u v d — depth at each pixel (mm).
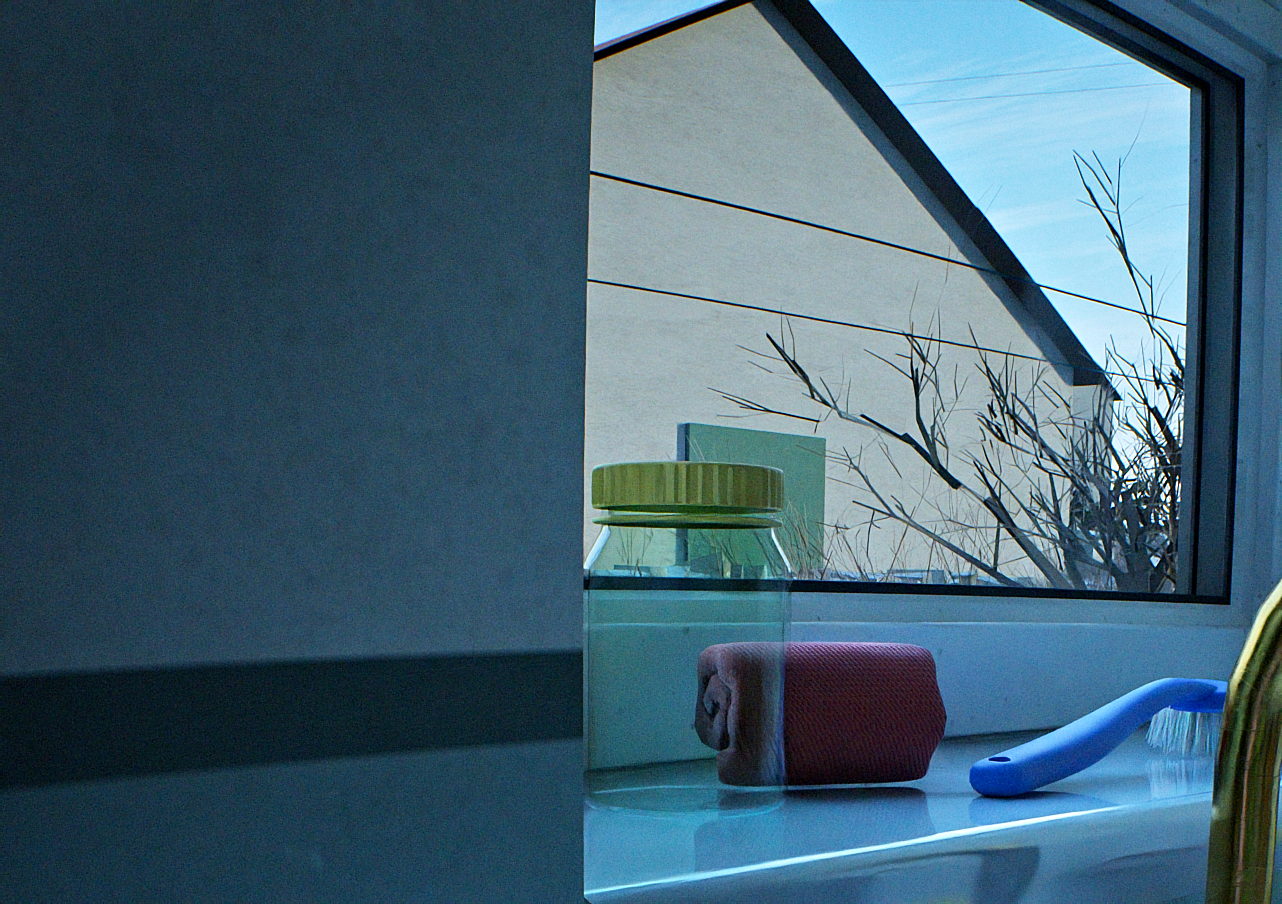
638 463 485
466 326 333
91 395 274
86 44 257
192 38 272
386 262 316
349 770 331
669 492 483
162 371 284
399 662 336
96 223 267
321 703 324
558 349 353
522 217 338
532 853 372
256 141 288
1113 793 603
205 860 309
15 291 259
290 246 299
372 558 327
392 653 335
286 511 310
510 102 330
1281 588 489
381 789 338
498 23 323
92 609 283
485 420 342
